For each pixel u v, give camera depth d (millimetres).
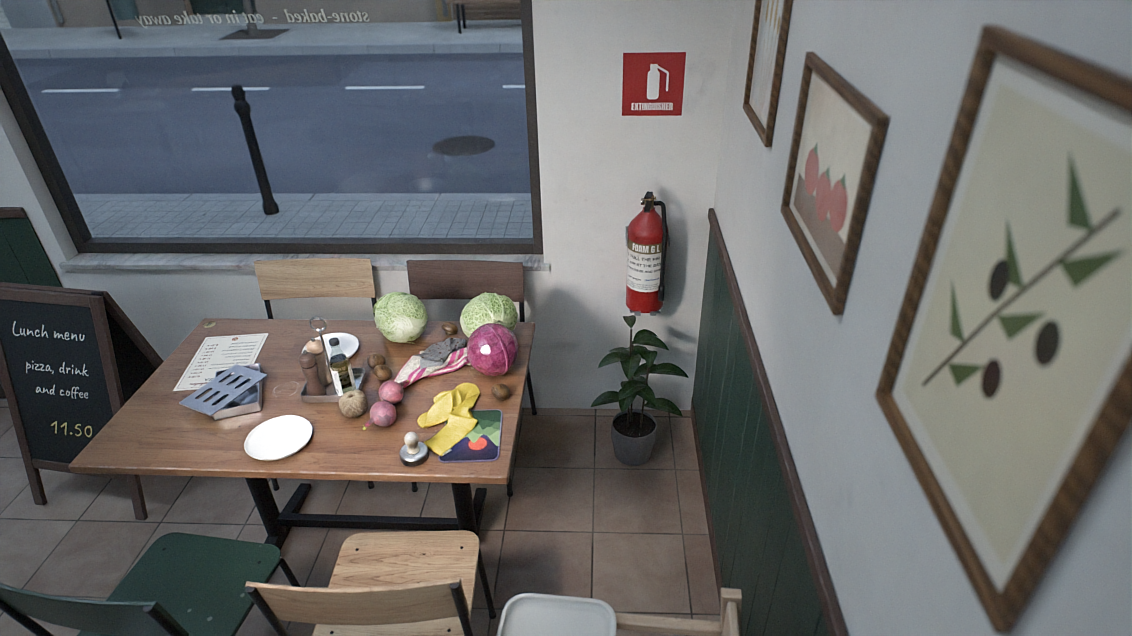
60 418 2565
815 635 1281
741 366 1996
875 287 1041
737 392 2051
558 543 2535
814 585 1289
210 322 2434
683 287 2791
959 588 787
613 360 2594
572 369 3049
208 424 1978
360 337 2341
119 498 2755
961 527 772
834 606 1175
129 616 1466
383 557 1940
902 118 950
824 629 1230
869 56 1071
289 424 1961
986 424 727
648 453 2831
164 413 2023
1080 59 580
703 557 2472
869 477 1057
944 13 834
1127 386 513
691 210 2602
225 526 2627
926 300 866
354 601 1476
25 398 2564
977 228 748
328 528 2612
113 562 2495
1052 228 622
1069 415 597
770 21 1701
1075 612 593
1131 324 528
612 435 2830
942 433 822
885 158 1007
